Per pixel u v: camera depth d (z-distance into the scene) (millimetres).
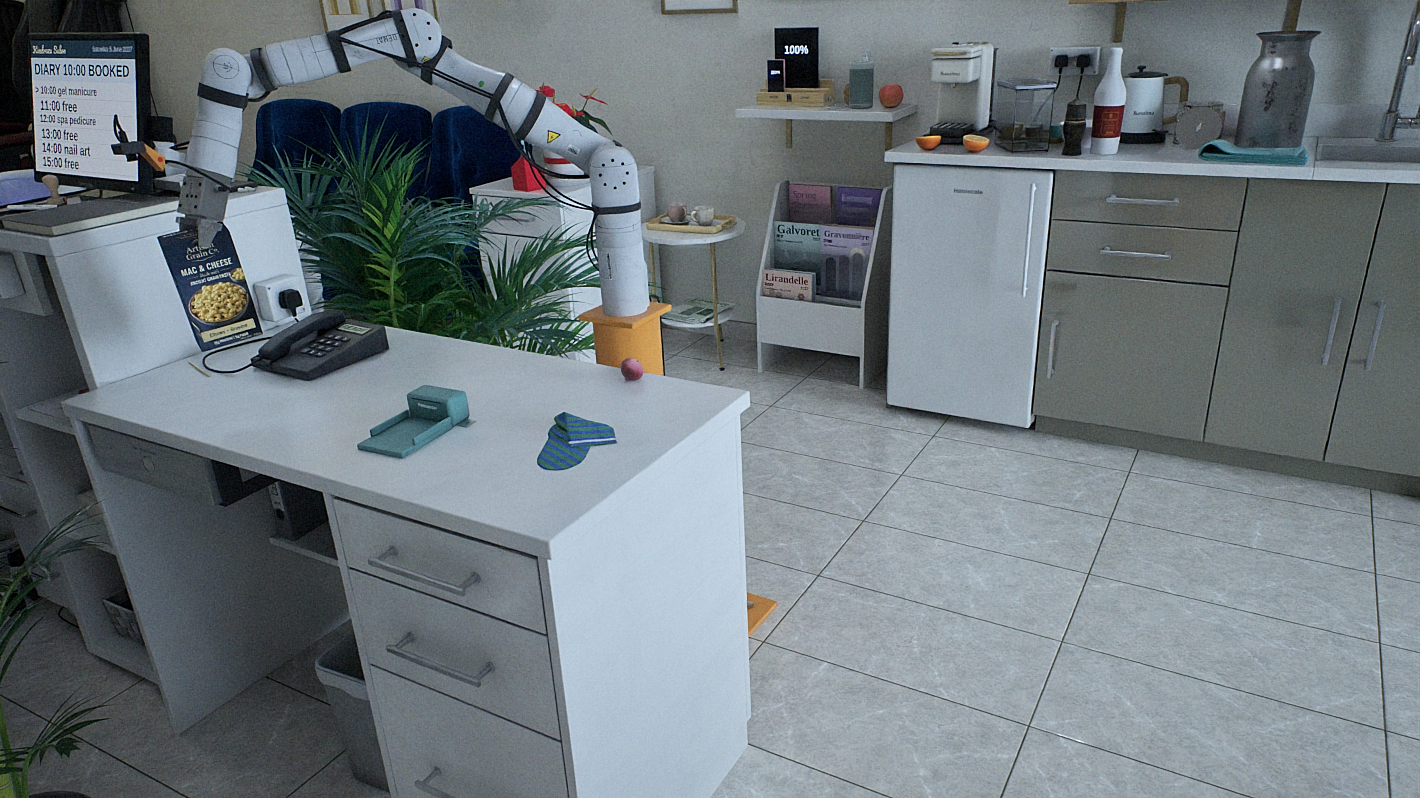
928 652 2212
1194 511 2727
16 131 5538
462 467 1466
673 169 4057
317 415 1673
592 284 2212
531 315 2160
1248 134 2751
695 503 1607
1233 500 2774
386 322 2382
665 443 1512
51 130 2026
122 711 2157
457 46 4386
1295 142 2721
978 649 2215
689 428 1559
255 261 2078
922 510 2793
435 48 1755
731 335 4206
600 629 1418
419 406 1611
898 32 3402
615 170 1864
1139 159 2726
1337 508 2713
